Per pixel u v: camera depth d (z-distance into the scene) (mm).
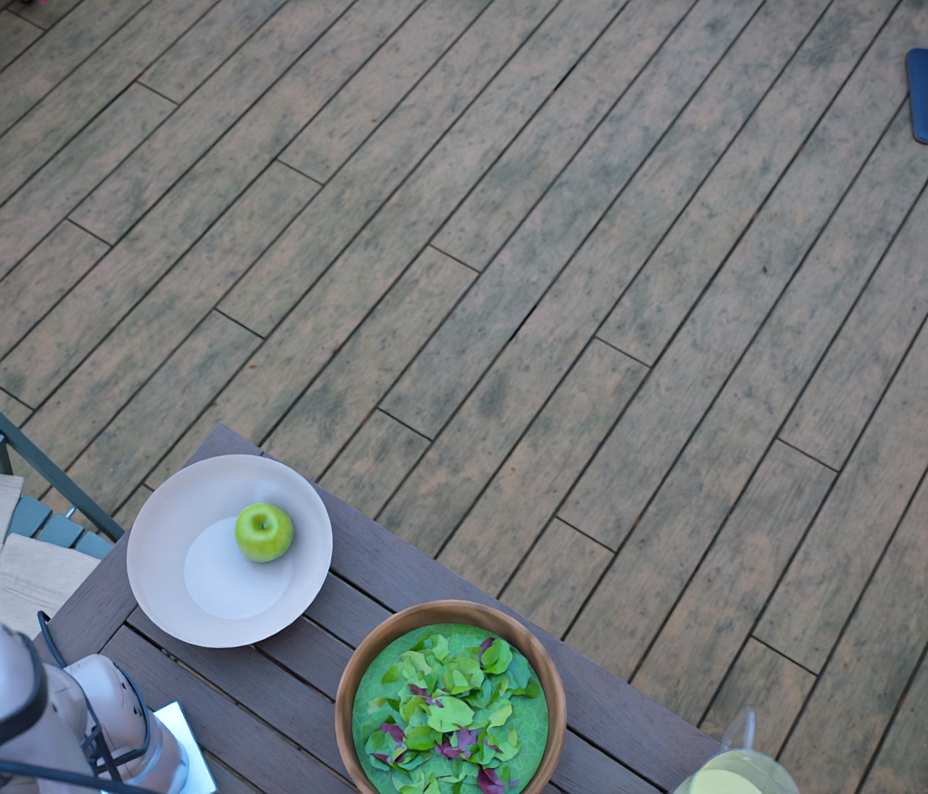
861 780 2091
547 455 2388
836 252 2636
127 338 2513
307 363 2487
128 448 2389
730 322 2545
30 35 2931
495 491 2349
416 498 2341
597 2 3002
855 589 2258
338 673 1428
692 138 2790
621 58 2911
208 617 1448
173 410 2431
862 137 2796
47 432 2404
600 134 2793
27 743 681
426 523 2315
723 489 2356
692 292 2581
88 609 1463
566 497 2348
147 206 2681
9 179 2715
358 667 1346
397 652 1375
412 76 2877
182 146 2765
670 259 2623
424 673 1353
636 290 2583
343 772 1372
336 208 2682
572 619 2225
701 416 2435
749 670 2181
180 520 1494
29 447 1741
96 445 2392
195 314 2543
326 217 2670
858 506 2340
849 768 2098
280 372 2476
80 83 2858
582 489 2354
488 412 2435
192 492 1500
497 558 2281
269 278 2589
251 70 2881
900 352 2512
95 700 1067
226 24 2955
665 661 2187
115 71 2877
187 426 2414
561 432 2413
